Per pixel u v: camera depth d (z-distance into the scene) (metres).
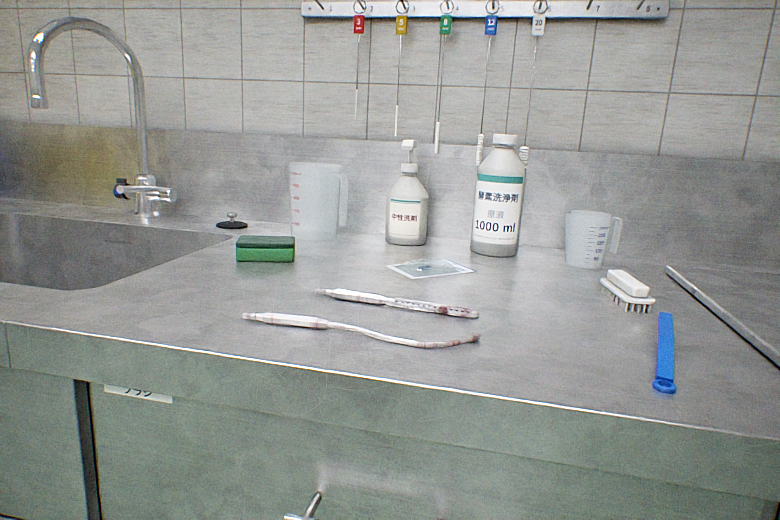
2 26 1.273
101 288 0.677
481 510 0.496
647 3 0.939
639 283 0.697
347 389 0.467
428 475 0.501
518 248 1.051
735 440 0.400
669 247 1.018
